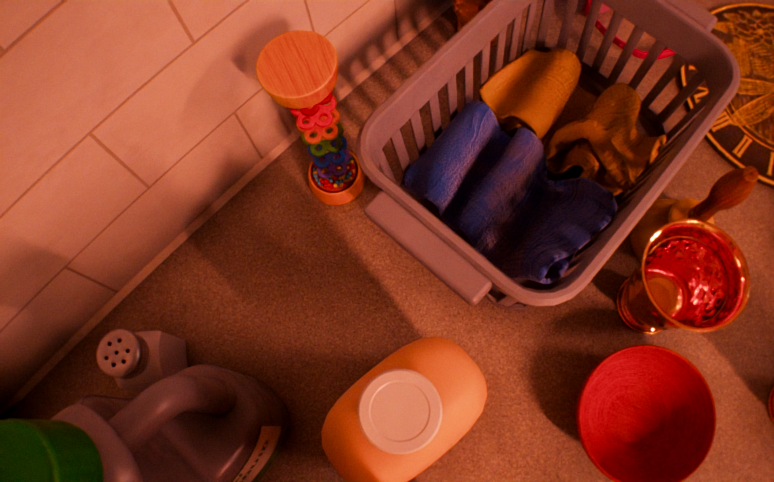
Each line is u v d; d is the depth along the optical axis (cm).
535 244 49.0
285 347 53.3
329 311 54.2
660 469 45.4
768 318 51.4
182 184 51.5
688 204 49.4
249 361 53.1
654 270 50.9
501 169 50.5
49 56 31.7
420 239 41.3
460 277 40.3
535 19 63.2
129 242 51.2
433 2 62.1
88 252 47.5
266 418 42.7
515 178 50.5
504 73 56.0
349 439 29.8
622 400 49.3
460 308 53.6
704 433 44.7
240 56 45.3
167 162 47.7
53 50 31.7
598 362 51.3
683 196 55.7
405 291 54.4
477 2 54.3
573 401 50.3
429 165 51.8
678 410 47.6
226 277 55.7
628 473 45.4
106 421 29.8
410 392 26.7
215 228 57.4
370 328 53.4
